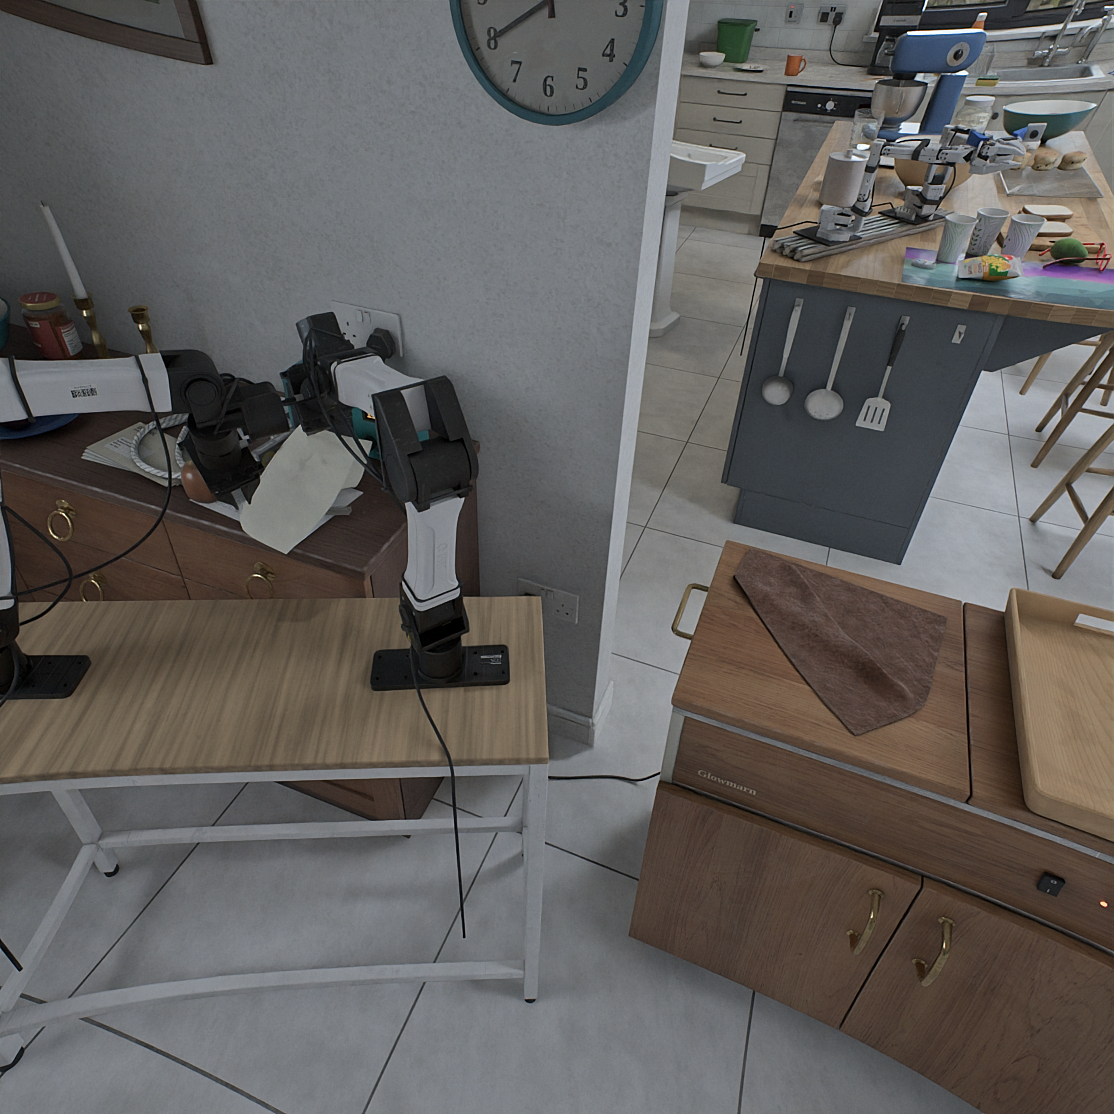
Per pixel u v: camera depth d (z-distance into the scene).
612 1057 1.455
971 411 3.395
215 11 1.257
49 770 1.003
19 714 1.069
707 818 1.224
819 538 2.624
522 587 1.738
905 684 1.152
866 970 1.294
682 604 1.279
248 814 1.802
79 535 1.499
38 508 1.495
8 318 1.637
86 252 1.657
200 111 1.365
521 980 1.546
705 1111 1.405
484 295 1.360
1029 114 3.156
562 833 1.789
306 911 1.637
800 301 2.202
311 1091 1.411
